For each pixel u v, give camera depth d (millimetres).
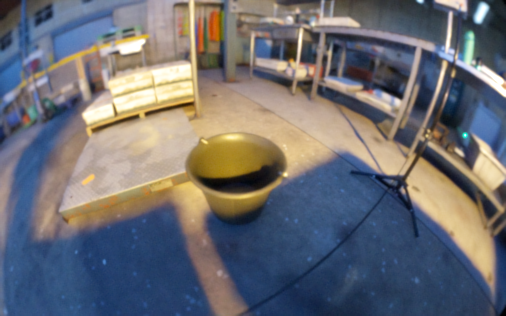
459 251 303
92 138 879
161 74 1084
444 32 1492
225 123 1236
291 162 885
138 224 531
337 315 302
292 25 1485
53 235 360
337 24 1261
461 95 1607
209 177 634
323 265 445
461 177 754
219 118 1308
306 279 412
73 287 246
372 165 883
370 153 993
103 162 682
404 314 227
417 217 543
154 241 487
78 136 1071
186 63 1230
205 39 3492
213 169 647
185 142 853
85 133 1114
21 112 1459
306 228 567
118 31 2539
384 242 479
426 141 476
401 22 2479
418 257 383
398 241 468
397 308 257
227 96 1806
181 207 622
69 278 263
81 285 269
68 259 318
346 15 3875
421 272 326
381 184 747
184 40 3537
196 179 438
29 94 1586
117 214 547
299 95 1996
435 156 1023
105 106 929
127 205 593
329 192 712
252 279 418
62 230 400
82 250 374
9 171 514
